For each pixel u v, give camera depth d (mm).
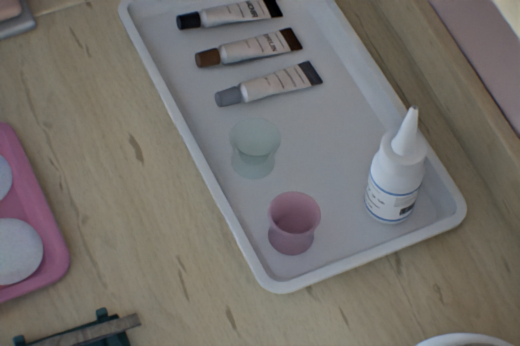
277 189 875
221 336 807
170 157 888
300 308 823
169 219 858
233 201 866
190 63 937
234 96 901
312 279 814
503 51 829
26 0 969
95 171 877
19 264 818
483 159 879
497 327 824
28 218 847
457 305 832
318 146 899
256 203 867
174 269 835
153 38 949
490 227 871
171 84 923
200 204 867
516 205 850
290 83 921
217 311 818
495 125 849
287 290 809
